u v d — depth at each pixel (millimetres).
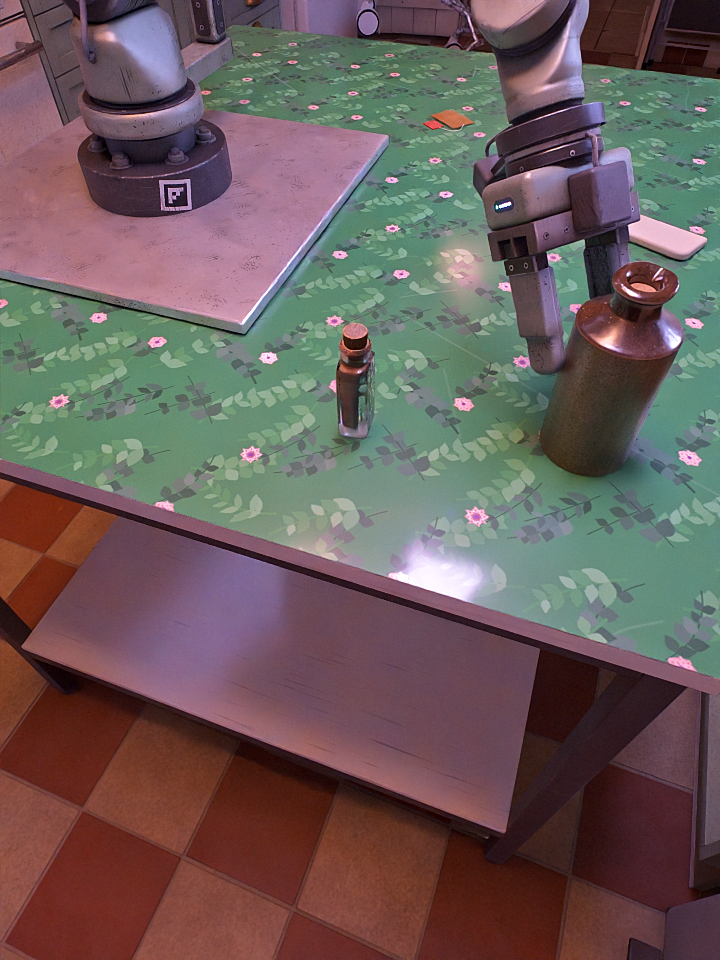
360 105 950
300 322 610
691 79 1014
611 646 398
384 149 845
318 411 532
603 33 3701
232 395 545
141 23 627
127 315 619
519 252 422
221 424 523
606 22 3833
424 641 1029
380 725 943
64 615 1061
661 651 395
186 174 689
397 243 701
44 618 1058
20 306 629
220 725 957
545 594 421
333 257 683
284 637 1034
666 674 400
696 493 474
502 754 916
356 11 3115
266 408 535
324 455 500
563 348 439
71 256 660
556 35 385
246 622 1052
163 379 559
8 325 609
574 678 1221
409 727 941
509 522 458
